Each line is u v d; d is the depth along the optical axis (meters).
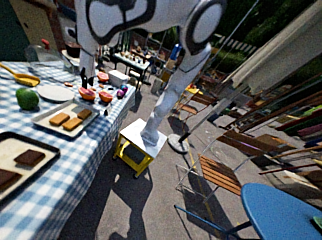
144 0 0.340
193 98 1.767
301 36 0.829
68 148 0.399
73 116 0.519
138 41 7.973
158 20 0.384
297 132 2.542
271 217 0.518
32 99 0.448
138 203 1.002
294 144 3.851
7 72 0.593
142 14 0.354
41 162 0.335
